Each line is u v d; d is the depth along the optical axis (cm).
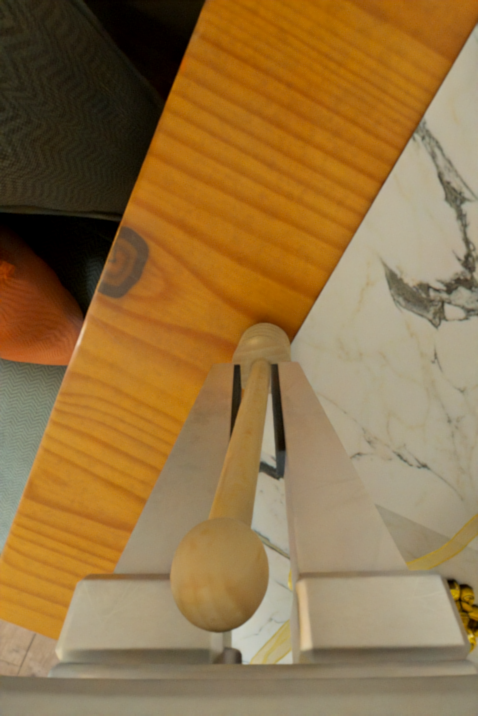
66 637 5.2
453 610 5.3
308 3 10.8
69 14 14.4
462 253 13.0
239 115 11.8
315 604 5.4
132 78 22.1
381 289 13.5
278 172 12.4
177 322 14.2
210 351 14.6
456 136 11.7
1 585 19.4
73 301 40.0
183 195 12.7
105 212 28.4
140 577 5.8
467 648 5.0
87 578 5.8
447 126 11.7
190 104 11.7
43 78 13.5
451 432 15.4
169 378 15.0
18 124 13.4
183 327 14.3
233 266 13.5
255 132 12.0
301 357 14.5
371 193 12.5
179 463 8.0
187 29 42.9
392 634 5.1
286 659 20.6
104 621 5.3
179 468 7.9
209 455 8.1
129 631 5.2
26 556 18.6
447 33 10.9
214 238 13.1
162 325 14.3
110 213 29.5
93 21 16.7
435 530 17.2
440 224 12.7
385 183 12.3
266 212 12.8
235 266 13.5
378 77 11.4
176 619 5.3
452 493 16.5
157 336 14.4
